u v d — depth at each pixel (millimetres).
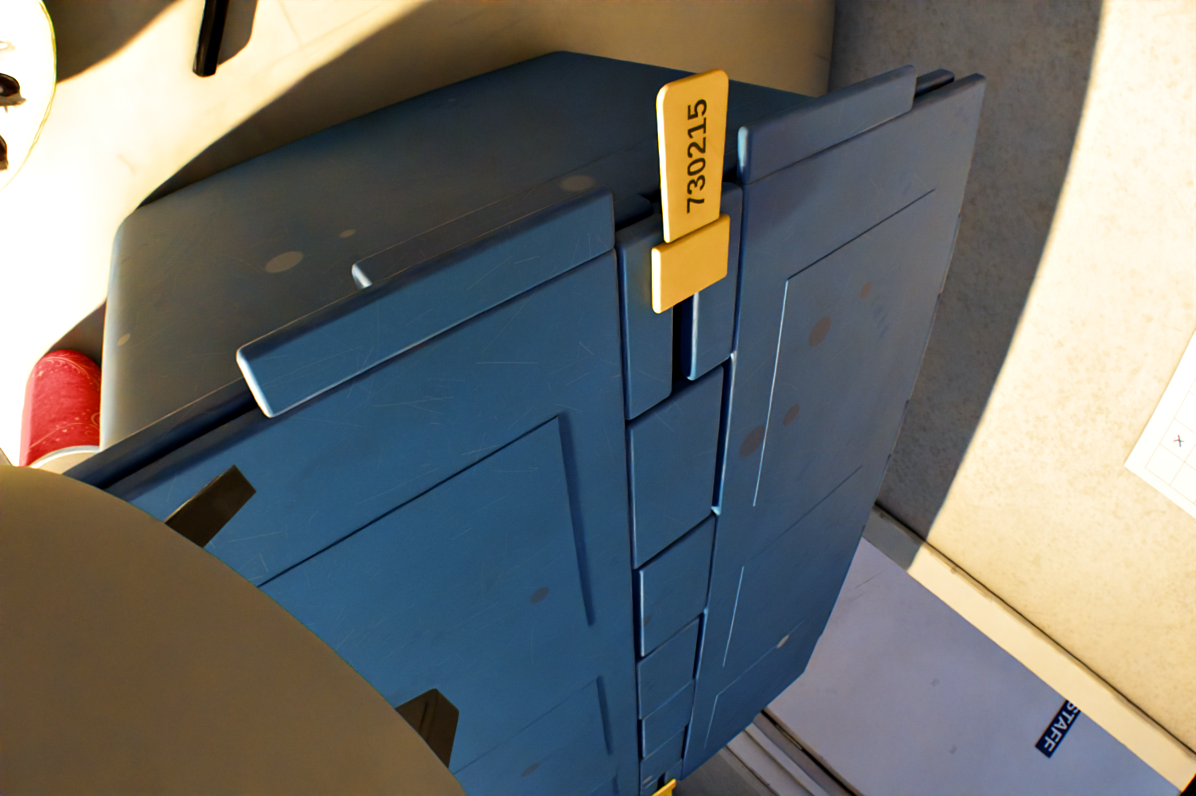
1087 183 455
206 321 209
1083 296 495
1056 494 584
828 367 280
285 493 143
